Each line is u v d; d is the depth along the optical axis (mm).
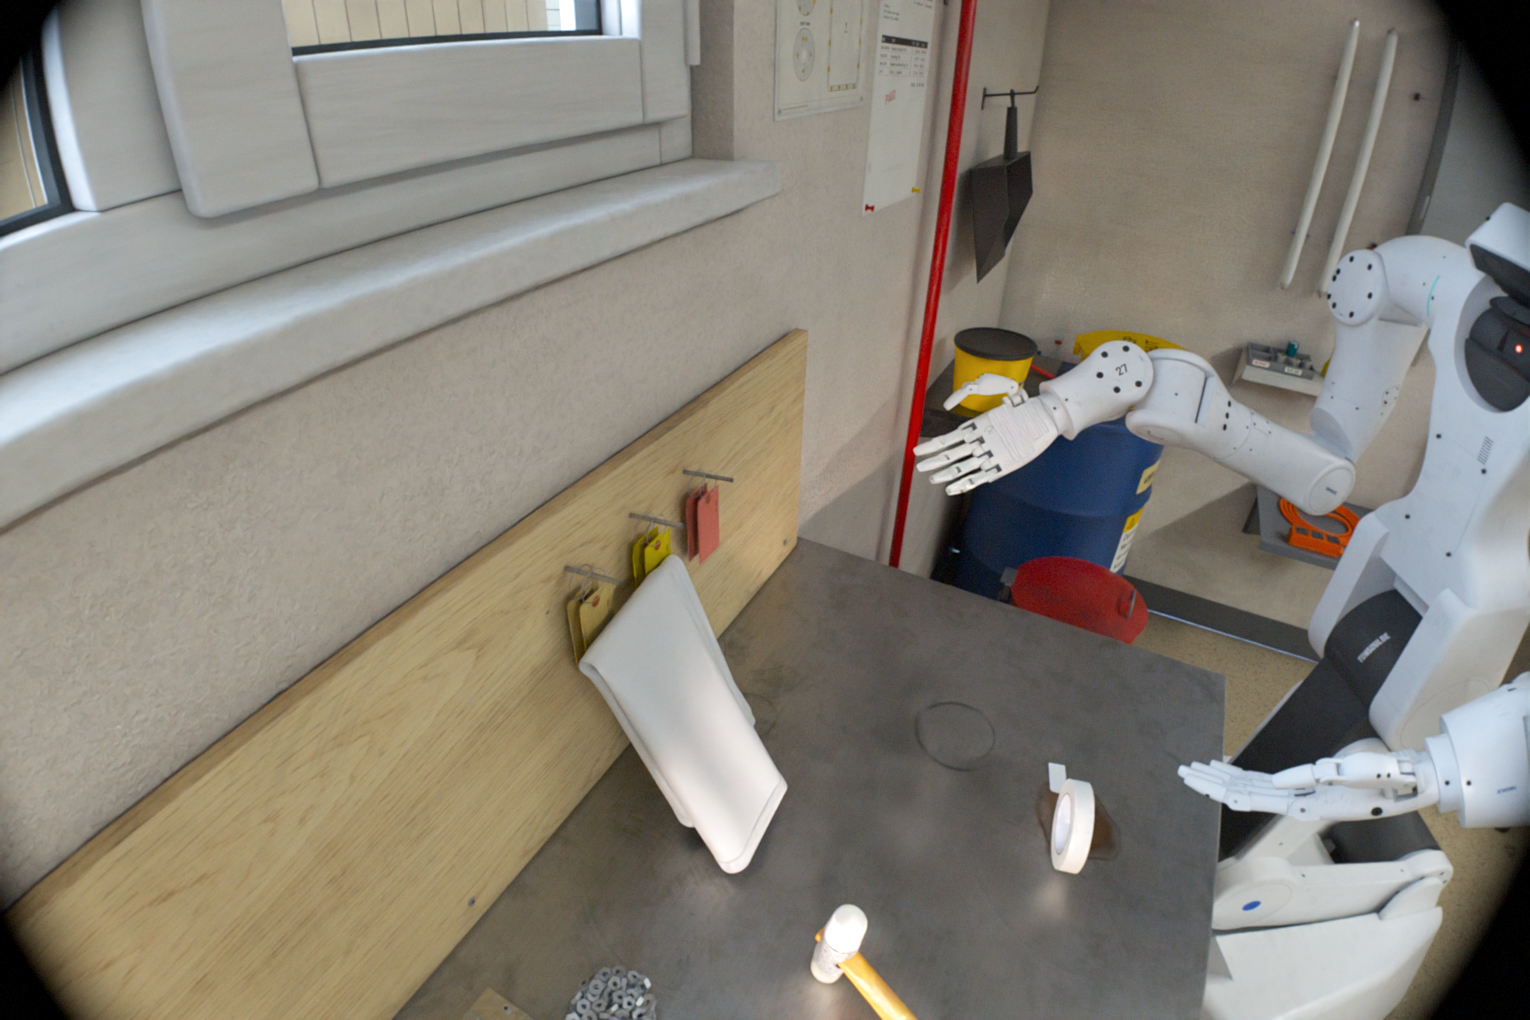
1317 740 905
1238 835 999
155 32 258
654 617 569
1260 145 1534
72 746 285
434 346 413
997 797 667
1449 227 1331
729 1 566
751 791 620
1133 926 560
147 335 289
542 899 583
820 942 509
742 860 589
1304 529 1625
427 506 441
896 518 1450
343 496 386
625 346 571
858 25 765
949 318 1507
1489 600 685
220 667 345
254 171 312
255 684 365
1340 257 1554
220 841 342
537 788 592
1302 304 1643
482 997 498
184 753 337
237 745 343
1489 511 669
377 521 411
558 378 513
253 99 301
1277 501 1790
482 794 529
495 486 488
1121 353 844
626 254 541
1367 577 854
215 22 274
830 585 919
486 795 533
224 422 318
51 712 274
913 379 1383
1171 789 668
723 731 605
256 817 359
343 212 380
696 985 529
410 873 479
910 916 574
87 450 240
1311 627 943
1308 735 921
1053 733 728
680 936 561
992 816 651
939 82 1057
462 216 454
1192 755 700
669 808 657
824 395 988
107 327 293
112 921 293
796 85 686
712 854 620
